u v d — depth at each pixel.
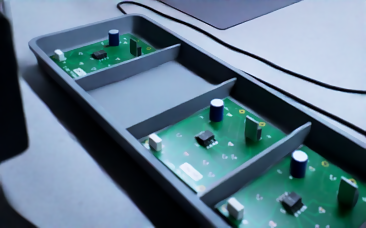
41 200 0.235
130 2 0.509
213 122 0.299
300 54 0.422
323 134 0.285
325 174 0.260
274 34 0.461
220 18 0.485
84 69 0.351
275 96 0.311
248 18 0.491
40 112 0.306
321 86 0.369
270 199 0.239
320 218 0.229
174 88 0.341
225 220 0.227
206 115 0.306
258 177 0.254
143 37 0.420
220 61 0.351
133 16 0.427
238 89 0.337
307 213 0.232
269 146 0.280
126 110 0.310
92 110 0.283
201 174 0.253
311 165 0.267
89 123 0.299
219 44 0.428
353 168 0.269
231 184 0.241
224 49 0.419
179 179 0.252
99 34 0.405
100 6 0.495
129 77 0.351
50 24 0.441
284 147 0.273
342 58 0.421
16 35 0.413
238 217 0.223
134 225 0.225
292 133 0.278
